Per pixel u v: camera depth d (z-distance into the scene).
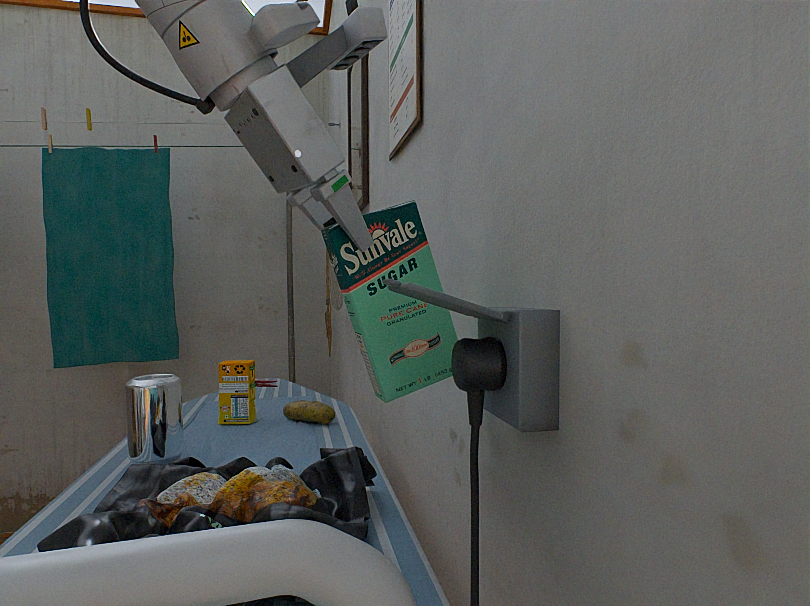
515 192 0.425
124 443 0.771
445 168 0.620
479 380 0.372
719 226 0.222
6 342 2.344
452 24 0.587
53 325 2.069
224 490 0.487
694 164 0.235
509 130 0.436
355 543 0.222
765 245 0.200
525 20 0.404
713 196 0.225
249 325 2.566
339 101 2.004
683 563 0.245
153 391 0.638
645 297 0.269
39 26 2.332
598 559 0.314
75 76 2.369
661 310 0.258
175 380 0.663
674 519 0.250
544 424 0.357
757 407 0.205
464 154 0.551
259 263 2.566
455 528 0.597
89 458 2.432
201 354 2.522
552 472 0.369
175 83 2.459
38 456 2.386
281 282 2.592
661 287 0.257
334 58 0.451
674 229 0.248
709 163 0.227
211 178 2.506
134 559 0.198
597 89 0.309
